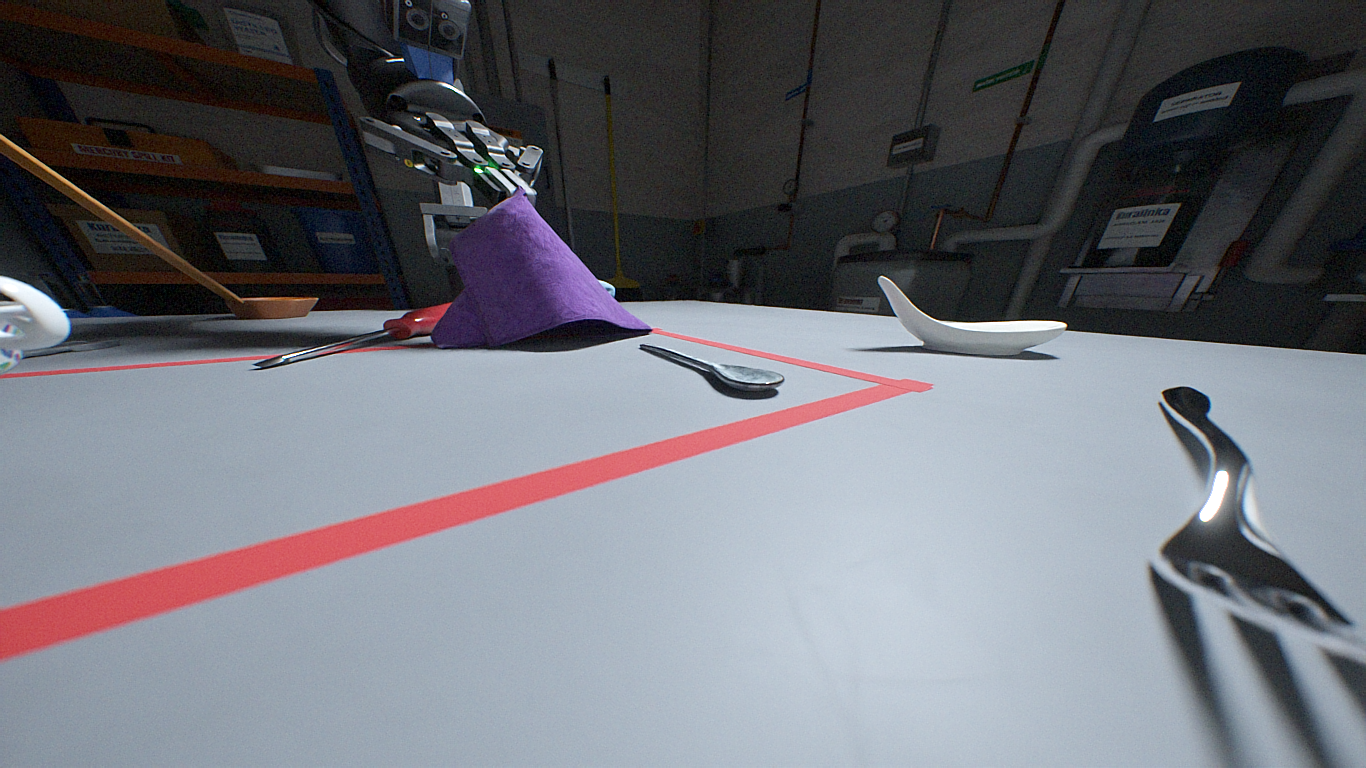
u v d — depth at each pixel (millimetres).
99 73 1033
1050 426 128
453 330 272
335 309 1383
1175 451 109
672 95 1874
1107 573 63
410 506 81
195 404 145
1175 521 77
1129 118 834
